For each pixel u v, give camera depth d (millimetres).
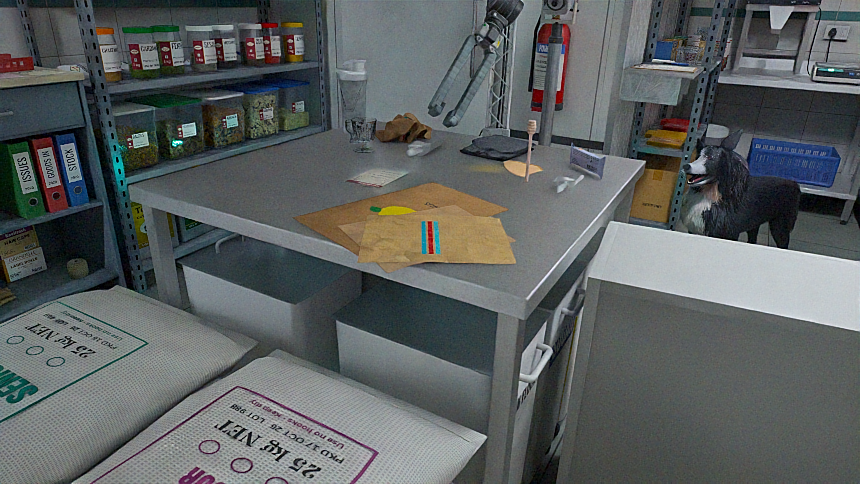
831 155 3796
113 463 746
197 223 2831
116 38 2654
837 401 1026
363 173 1437
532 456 1447
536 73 2556
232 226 1161
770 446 1108
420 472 771
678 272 1147
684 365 1122
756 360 1060
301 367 990
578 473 1324
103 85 2197
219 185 1326
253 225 1126
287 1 3328
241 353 1084
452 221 1137
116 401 891
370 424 827
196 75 2571
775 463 1116
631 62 2656
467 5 2694
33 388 873
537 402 1362
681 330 1099
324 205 1216
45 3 2365
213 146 2852
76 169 2236
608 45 2507
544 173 1483
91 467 917
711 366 1100
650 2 2738
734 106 4153
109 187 2490
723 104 4185
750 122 4135
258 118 3039
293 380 920
